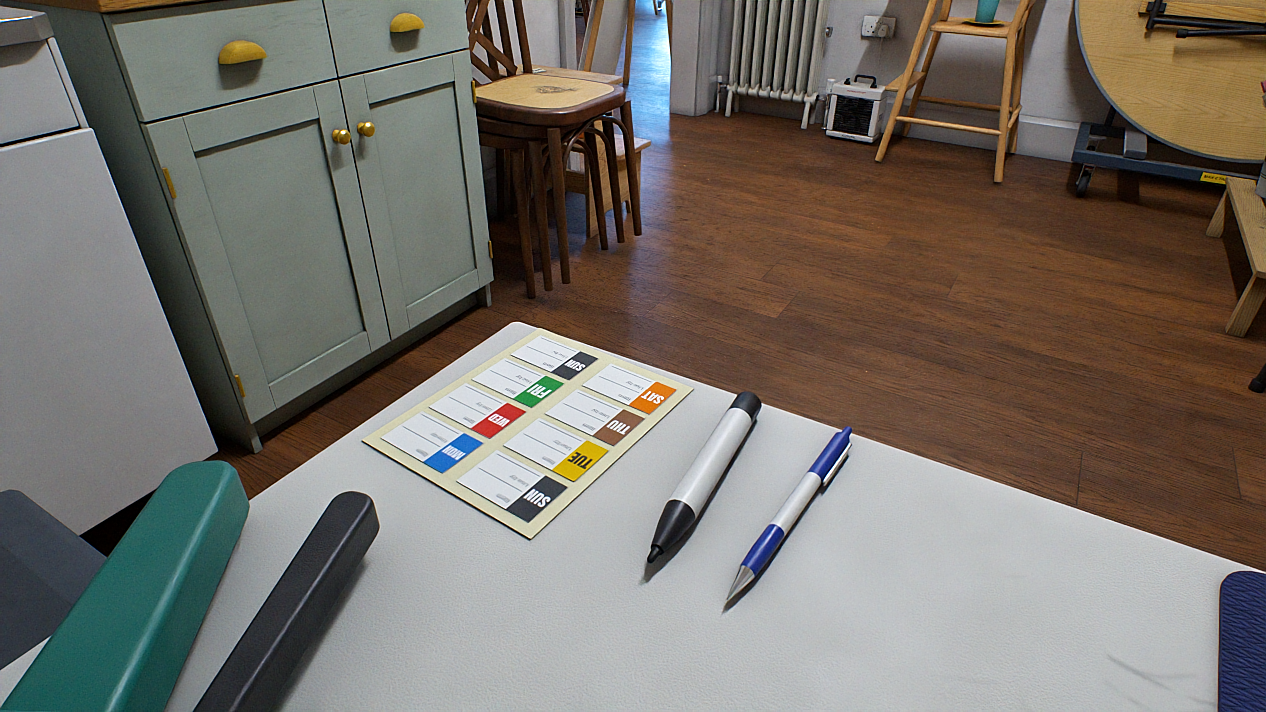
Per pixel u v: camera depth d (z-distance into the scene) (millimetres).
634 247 2392
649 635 297
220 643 292
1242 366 1818
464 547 336
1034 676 282
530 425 410
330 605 288
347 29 1384
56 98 999
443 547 336
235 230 1313
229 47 1190
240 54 1198
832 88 3497
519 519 350
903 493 369
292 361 1504
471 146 1770
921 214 2662
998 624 303
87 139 1032
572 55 2722
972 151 3324
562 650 291
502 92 1951
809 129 3602
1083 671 284
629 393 437
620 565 328
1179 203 2791
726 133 3527
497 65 2257
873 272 2251
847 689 278
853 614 307
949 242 2451
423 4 1521
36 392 1068
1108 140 3095
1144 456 1522
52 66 984
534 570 325
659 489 370
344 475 377
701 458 367
